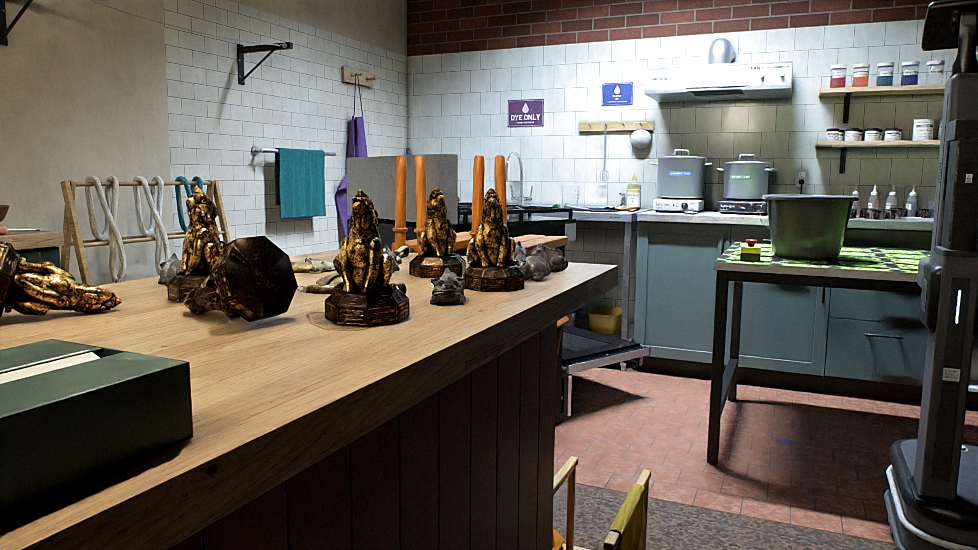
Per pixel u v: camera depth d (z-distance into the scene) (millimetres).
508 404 1141
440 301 888
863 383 3421
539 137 4536
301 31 3834
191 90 3164
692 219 3589
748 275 2470
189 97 3156
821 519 2173
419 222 1601
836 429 2966
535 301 922
